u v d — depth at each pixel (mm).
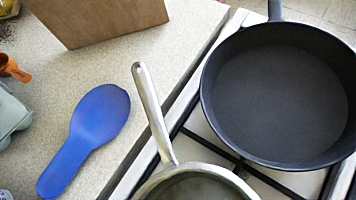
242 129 415
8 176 448
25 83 526
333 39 418
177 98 483
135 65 383
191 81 495
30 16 604
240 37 453
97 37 532
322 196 386
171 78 491
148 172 429
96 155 444
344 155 341
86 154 436
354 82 405
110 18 497
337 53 423
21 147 467
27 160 456
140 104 476
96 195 417
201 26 535
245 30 446
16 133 480
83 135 451
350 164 402
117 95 477
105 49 539
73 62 534
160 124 348
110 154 442
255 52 473
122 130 458
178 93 519
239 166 398
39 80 525
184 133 452
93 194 418
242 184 295
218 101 441
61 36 505
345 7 1606
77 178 432
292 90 433
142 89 370
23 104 465
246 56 472
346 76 419
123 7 482
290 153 392
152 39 536
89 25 499
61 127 475
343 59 417
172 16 556
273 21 442
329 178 395
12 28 594
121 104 472
